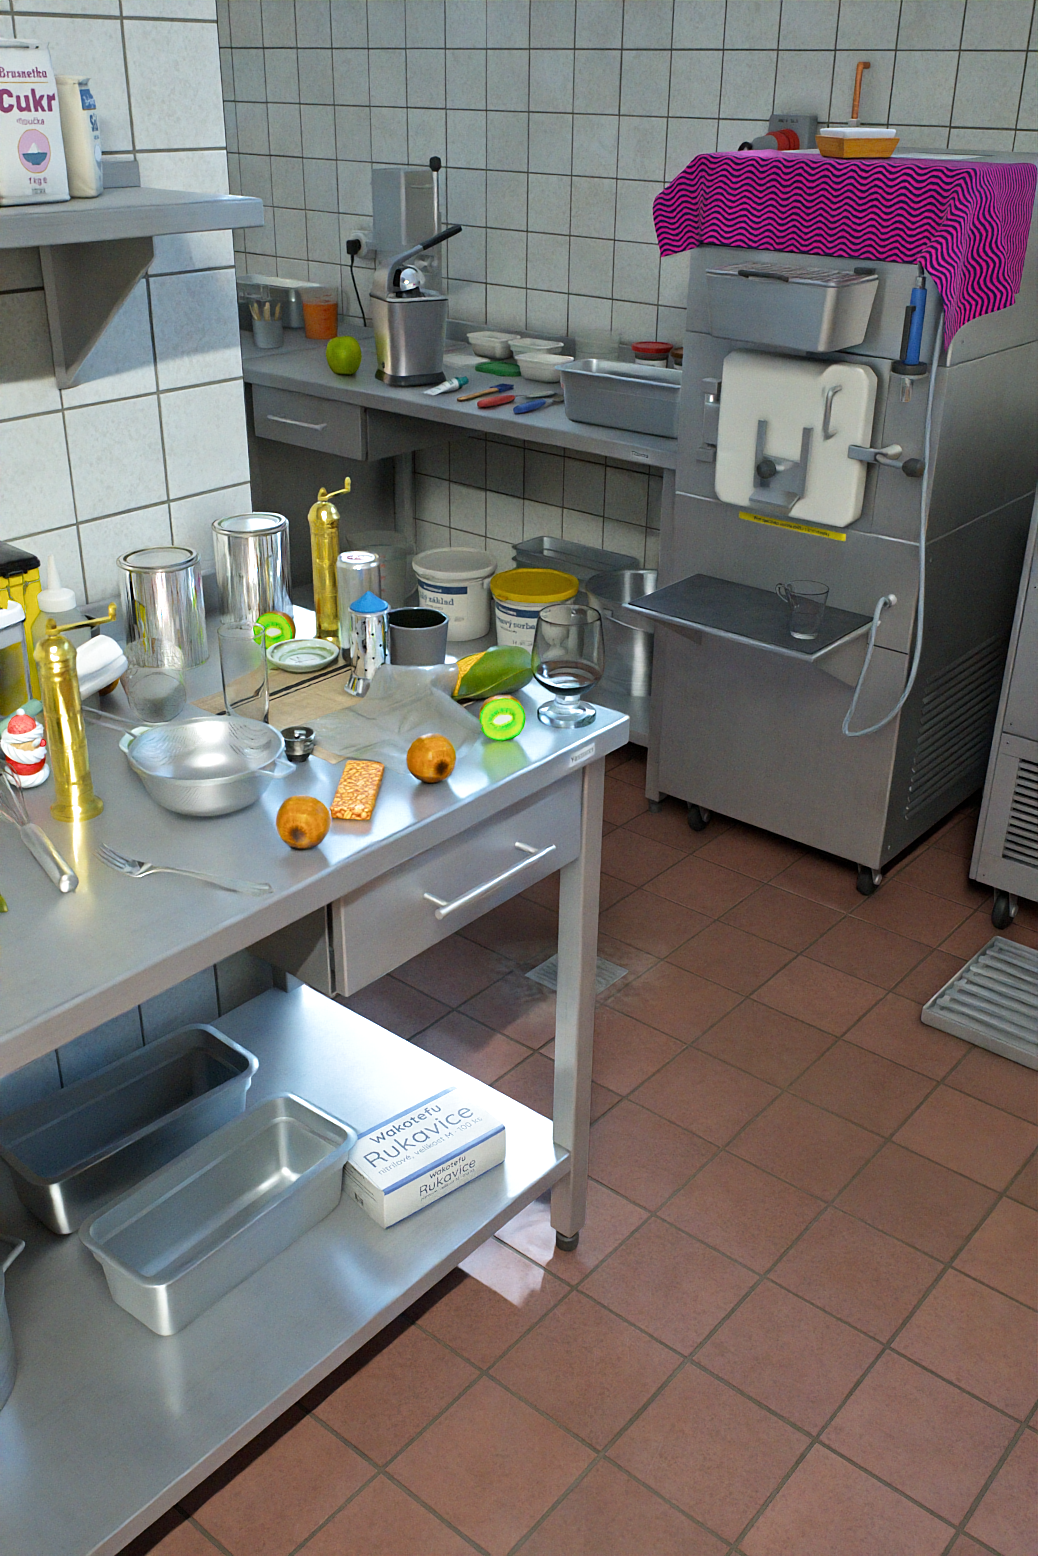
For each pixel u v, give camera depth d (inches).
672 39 137.67
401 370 141.60
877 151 103.52
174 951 51.26
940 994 107.90
